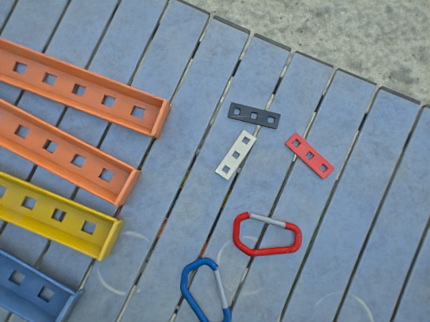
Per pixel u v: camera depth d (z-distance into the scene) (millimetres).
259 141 425
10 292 401
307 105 430
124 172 416
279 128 427
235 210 417
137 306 407
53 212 413
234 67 438
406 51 1219
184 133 428
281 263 411
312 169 418
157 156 425
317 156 418
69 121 430
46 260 413
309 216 416
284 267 410
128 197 420
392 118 427
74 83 428
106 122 430
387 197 418
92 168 417
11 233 417
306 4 1240
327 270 409
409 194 418
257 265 410
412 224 414
